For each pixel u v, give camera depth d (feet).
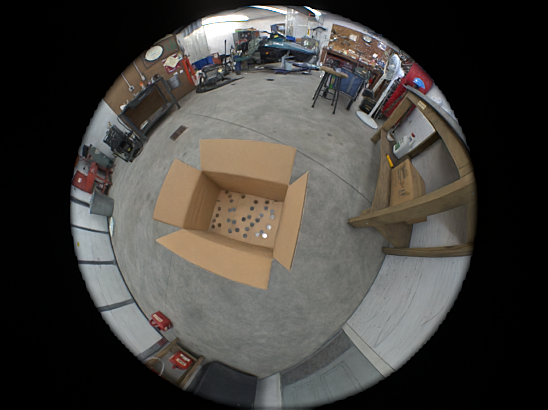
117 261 1.855
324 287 2.127
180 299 1.942
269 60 4.240
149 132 3.683
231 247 1.490
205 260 1.038
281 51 3.154
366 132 3.272
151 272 2.047
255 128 3.102
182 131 3.275
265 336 1.788
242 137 3.014
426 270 0.707
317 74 5.182
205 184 1.950
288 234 1.197
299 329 1.844
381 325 0.880
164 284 2.005
